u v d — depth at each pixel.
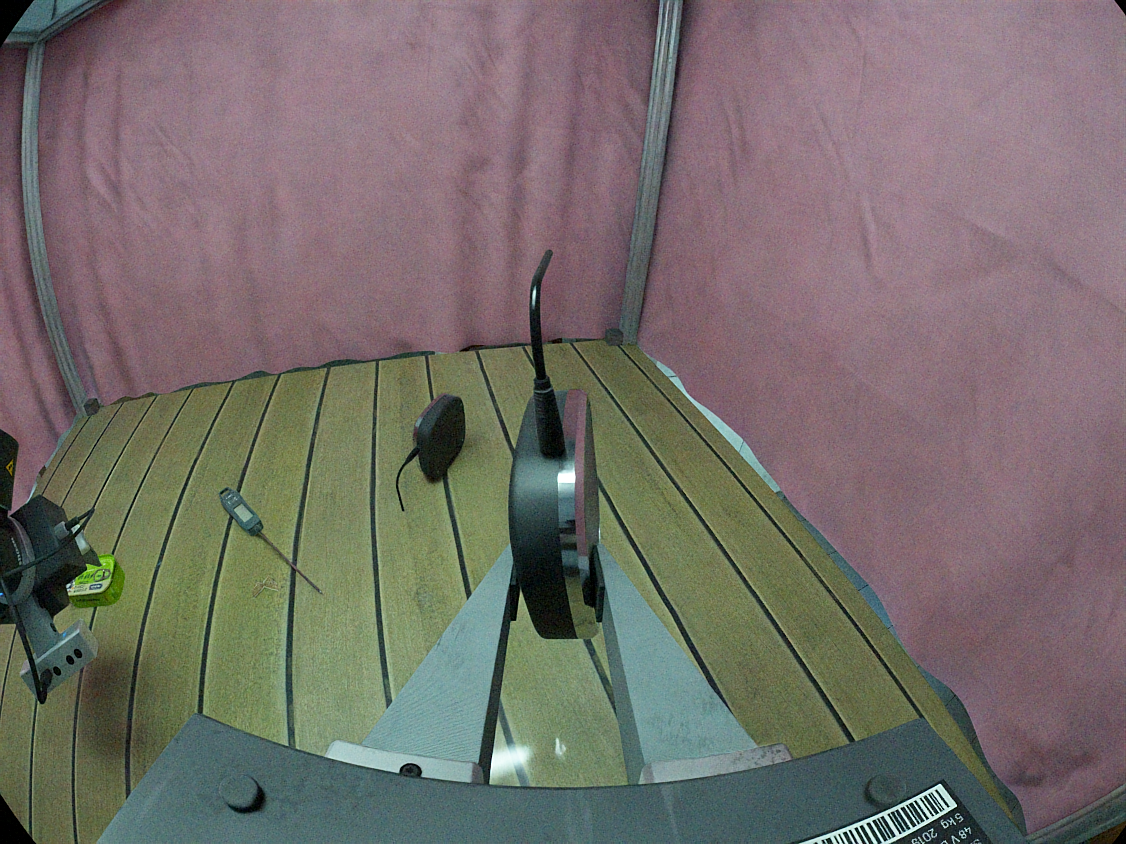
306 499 0.492
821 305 0.484
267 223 0.580
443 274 0.740
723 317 0.660
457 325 0.804
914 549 0.387
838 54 0.347
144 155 0.404
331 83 0.497
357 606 0.388
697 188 0.664
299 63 0.450
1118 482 0.160
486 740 0.077
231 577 0.380
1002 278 0.257
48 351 0.433
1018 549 0.255
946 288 0.317
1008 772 0.197
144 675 0.253
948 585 0.331
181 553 0.384
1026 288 0.236
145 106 0.354
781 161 0.486
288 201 0.576
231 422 0.593
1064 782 0.121
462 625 0.112
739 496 0.571
